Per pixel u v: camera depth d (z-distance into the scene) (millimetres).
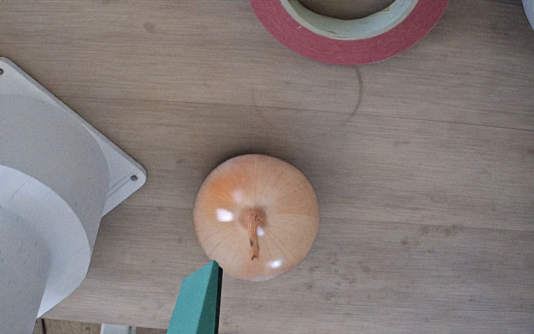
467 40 407
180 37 426
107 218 524
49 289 466
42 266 417
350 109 447
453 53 414
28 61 444
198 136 471
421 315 564
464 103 435
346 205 498
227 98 451
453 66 419
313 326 582
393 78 430
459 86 428
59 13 421
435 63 420
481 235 504
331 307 565
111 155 480
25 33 431
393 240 515
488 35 403
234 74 439
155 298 575
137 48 433
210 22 417
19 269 393
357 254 526
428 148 460
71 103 462
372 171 477
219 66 436
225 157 480
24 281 393
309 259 534
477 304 551
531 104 430
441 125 448
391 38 391
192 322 154
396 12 386
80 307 590
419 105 440
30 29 429
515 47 405
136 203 513
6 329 366
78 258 445
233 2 408
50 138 436
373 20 398
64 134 447
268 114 456
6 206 412
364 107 445
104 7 416
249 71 437
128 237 535
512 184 472
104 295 578
